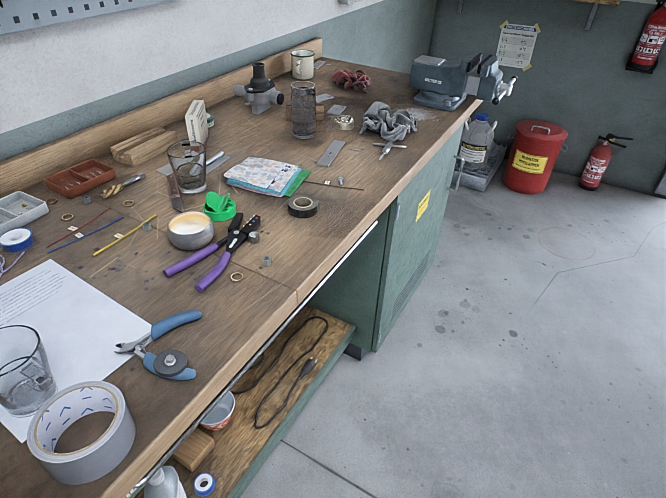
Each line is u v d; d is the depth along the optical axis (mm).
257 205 956
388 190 1020
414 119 1288
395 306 1679
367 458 1447
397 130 1228
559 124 2852
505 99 2936
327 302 1639
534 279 2151
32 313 698
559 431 1540
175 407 580
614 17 2432
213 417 1317
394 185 1038
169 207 941
